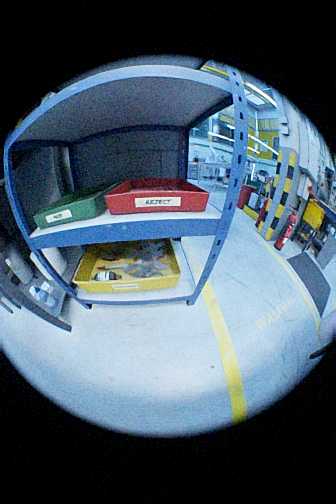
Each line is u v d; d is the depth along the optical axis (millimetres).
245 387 134
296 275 583
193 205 239
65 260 570
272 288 548
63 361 205
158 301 458
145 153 452
